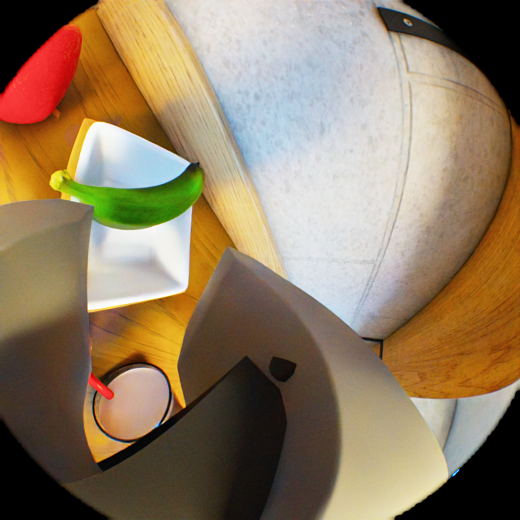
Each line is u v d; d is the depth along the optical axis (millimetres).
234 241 265
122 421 74
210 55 84
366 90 76
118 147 80
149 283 111
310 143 128
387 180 124
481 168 58
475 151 54
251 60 84
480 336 78
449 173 85
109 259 98
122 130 73
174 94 107
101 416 71
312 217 194
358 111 91
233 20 55
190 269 194
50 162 63
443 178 92
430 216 125
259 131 134
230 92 111
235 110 123
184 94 106
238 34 66
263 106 114
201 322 61
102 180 87
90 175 68
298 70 83
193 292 199
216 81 104
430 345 187
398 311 289
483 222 87
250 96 110
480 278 97
